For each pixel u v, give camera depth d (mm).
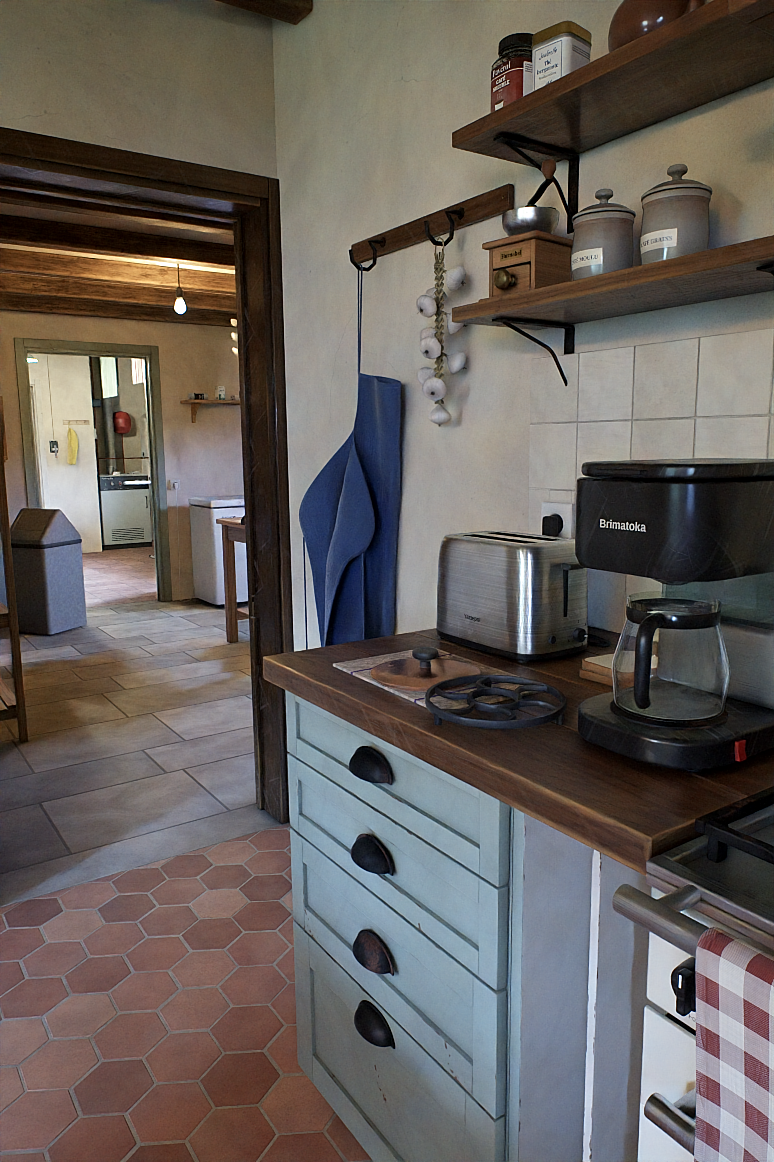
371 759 1189
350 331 2204
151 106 2223
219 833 2697
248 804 2914
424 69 1843
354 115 2086
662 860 728
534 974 1021
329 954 1399
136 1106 1585
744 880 716
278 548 2614
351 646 1460
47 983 1951
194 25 2259
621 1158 989
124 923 2193
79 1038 1770
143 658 4944
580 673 1250
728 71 1175
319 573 2081
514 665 1323
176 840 2653
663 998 740
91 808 2896
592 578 1573
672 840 761
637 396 1443
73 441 9623
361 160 2081
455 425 1881
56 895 2335
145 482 9057
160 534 6656
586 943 1071
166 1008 1860
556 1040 1062
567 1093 1090
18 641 3490
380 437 2016
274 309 2485
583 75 1209
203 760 3326
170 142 2264
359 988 1316
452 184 1804
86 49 2116
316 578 2080
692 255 1092
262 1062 1694
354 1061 1373
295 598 2631
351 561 2065
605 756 936
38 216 3689
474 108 1723
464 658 1354
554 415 1611
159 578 6737
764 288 1211
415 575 2071
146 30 2191
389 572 2101
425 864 1122
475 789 1013
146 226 3876
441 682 1146
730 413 1299
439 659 1292
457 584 1437
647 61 1141
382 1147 1307
